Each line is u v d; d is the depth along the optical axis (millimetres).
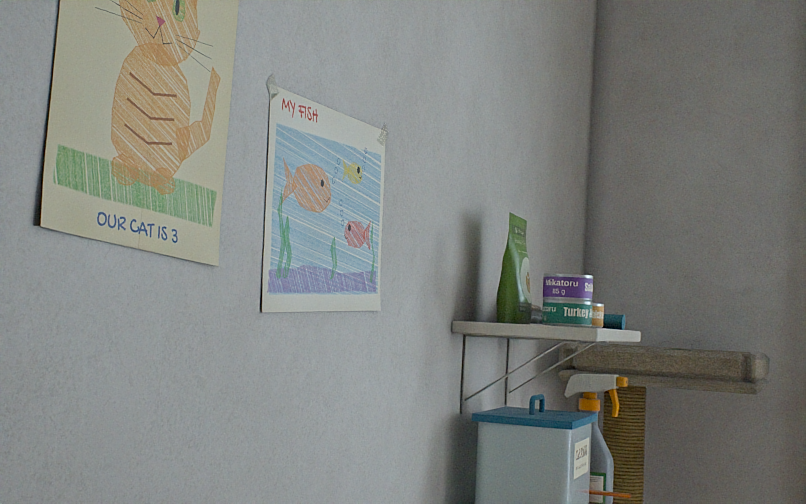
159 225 798
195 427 857
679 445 2220
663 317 2251
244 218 920
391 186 1241
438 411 1424
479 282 1586
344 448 1135
